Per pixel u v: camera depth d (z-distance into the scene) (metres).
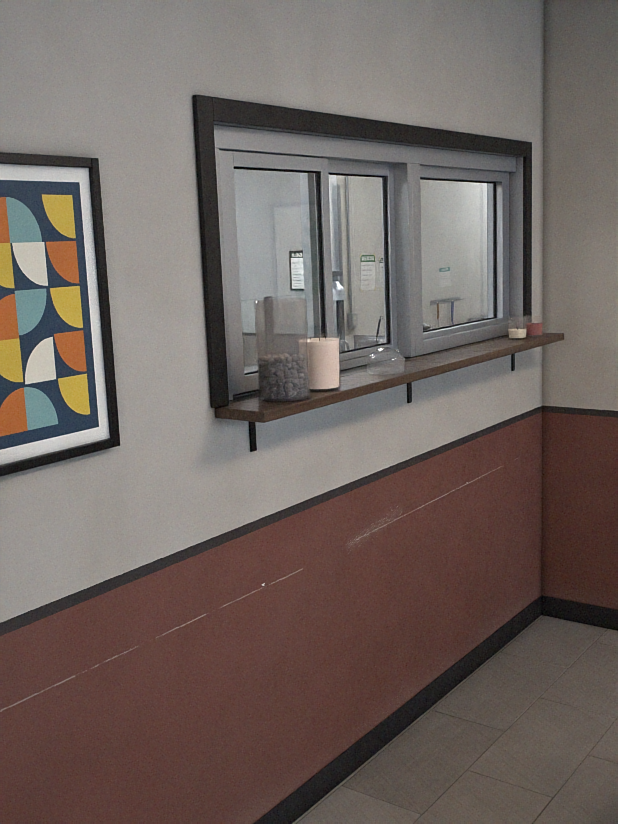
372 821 3.000
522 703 3.714
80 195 2.134
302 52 2.759
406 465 3.421
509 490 4.159
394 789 3.171
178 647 2.523
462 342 3.764
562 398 4.318
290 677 2.943
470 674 3.979
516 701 3.732
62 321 2.120
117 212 2.241
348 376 3.042
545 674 3.949
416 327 3.465
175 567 2.491
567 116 4.091
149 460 2.386
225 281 2.610
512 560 4.241
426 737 3.490
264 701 2.845
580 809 3.019
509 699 3.750
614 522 4.273
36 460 2.077
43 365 2.087
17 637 2.100
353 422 3.121
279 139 2.752
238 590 2.707
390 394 3.295
